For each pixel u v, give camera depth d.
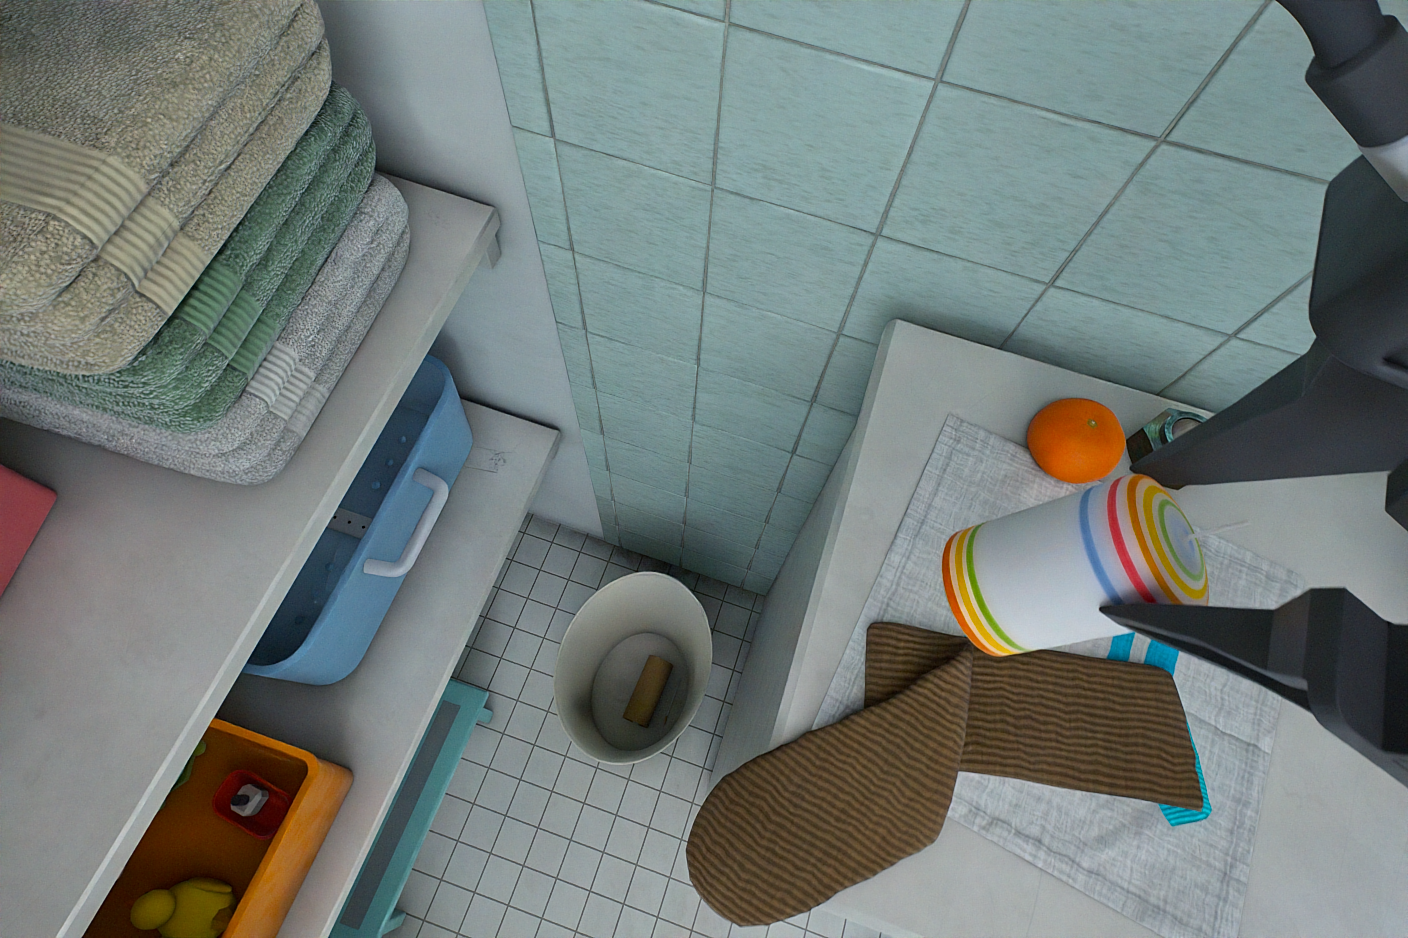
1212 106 0.343
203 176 0.346
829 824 0.369
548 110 0.473
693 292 0.587
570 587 1.266
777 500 0.896
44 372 0.359
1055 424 0.432
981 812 0.379
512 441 0.908
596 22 0.405
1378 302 0.119
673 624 1.149
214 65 0.337
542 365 0.796
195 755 0.744
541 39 0.426
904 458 0.457
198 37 0.337
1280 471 0.236
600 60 0.425
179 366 0.367
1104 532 0.239
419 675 0.795
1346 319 0.124
